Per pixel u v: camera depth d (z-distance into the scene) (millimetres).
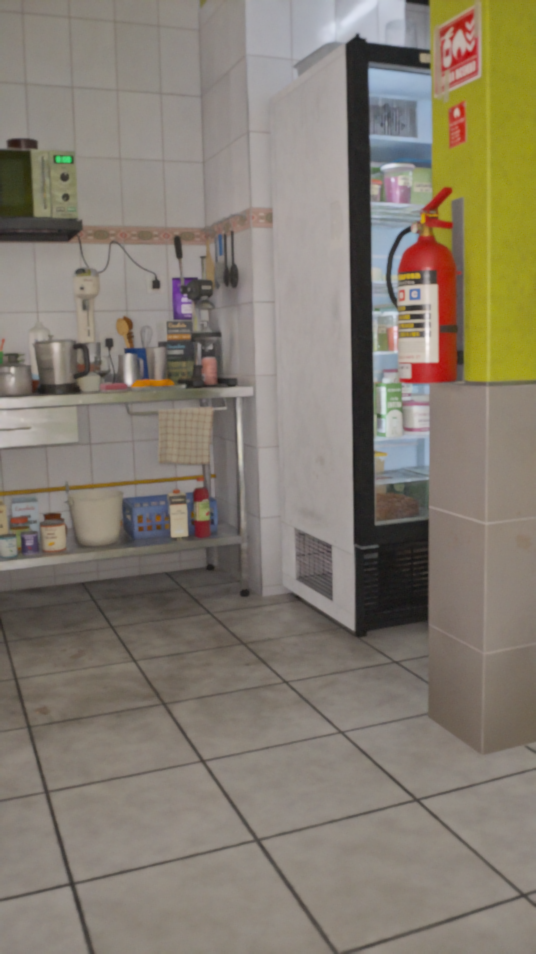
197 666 2868
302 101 3090
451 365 2068
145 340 3932
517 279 2039
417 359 2054
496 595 2125
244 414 3676
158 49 3782
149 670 2841
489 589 2114
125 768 2167
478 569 2130
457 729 2275
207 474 4045
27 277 3702
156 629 3262
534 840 1791
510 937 1490
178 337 3801
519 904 1581
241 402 3539
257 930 1535
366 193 2788
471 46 1982
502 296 2029
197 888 1664
